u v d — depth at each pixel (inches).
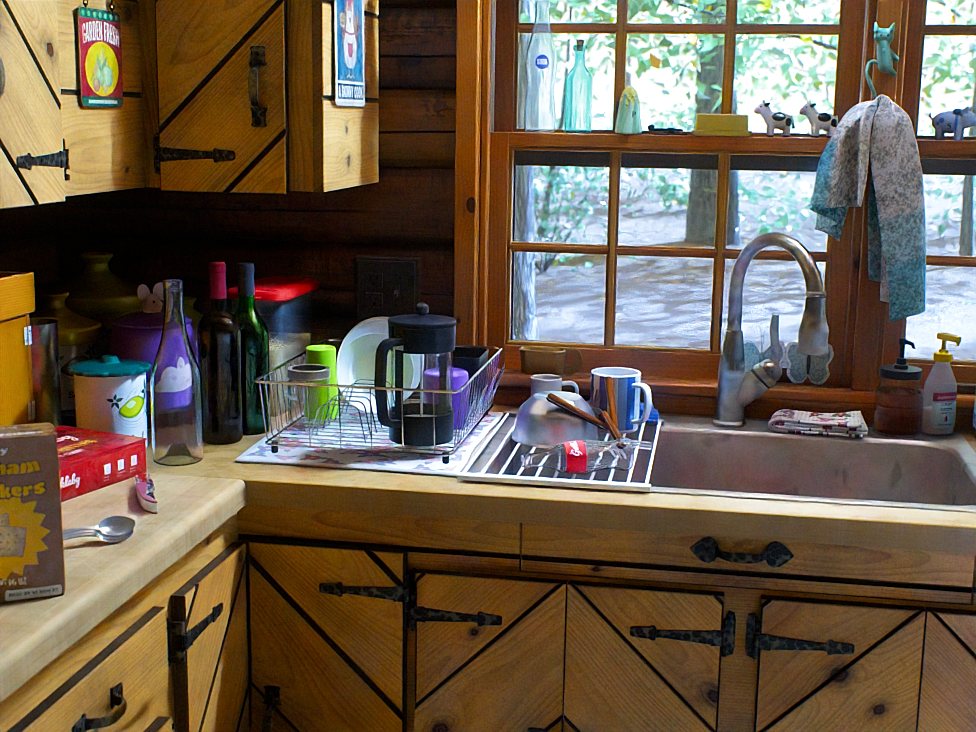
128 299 97.91
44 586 60.37
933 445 92.01
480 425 94.54
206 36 86.07
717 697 77.96
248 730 83.42
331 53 87.46
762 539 75.64
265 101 86.18
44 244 105.19
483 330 102.13
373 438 86.85
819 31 96.88
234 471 82.29
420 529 80.21
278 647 82.32
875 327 96.06
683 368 101.15
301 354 93.57
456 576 79.43
